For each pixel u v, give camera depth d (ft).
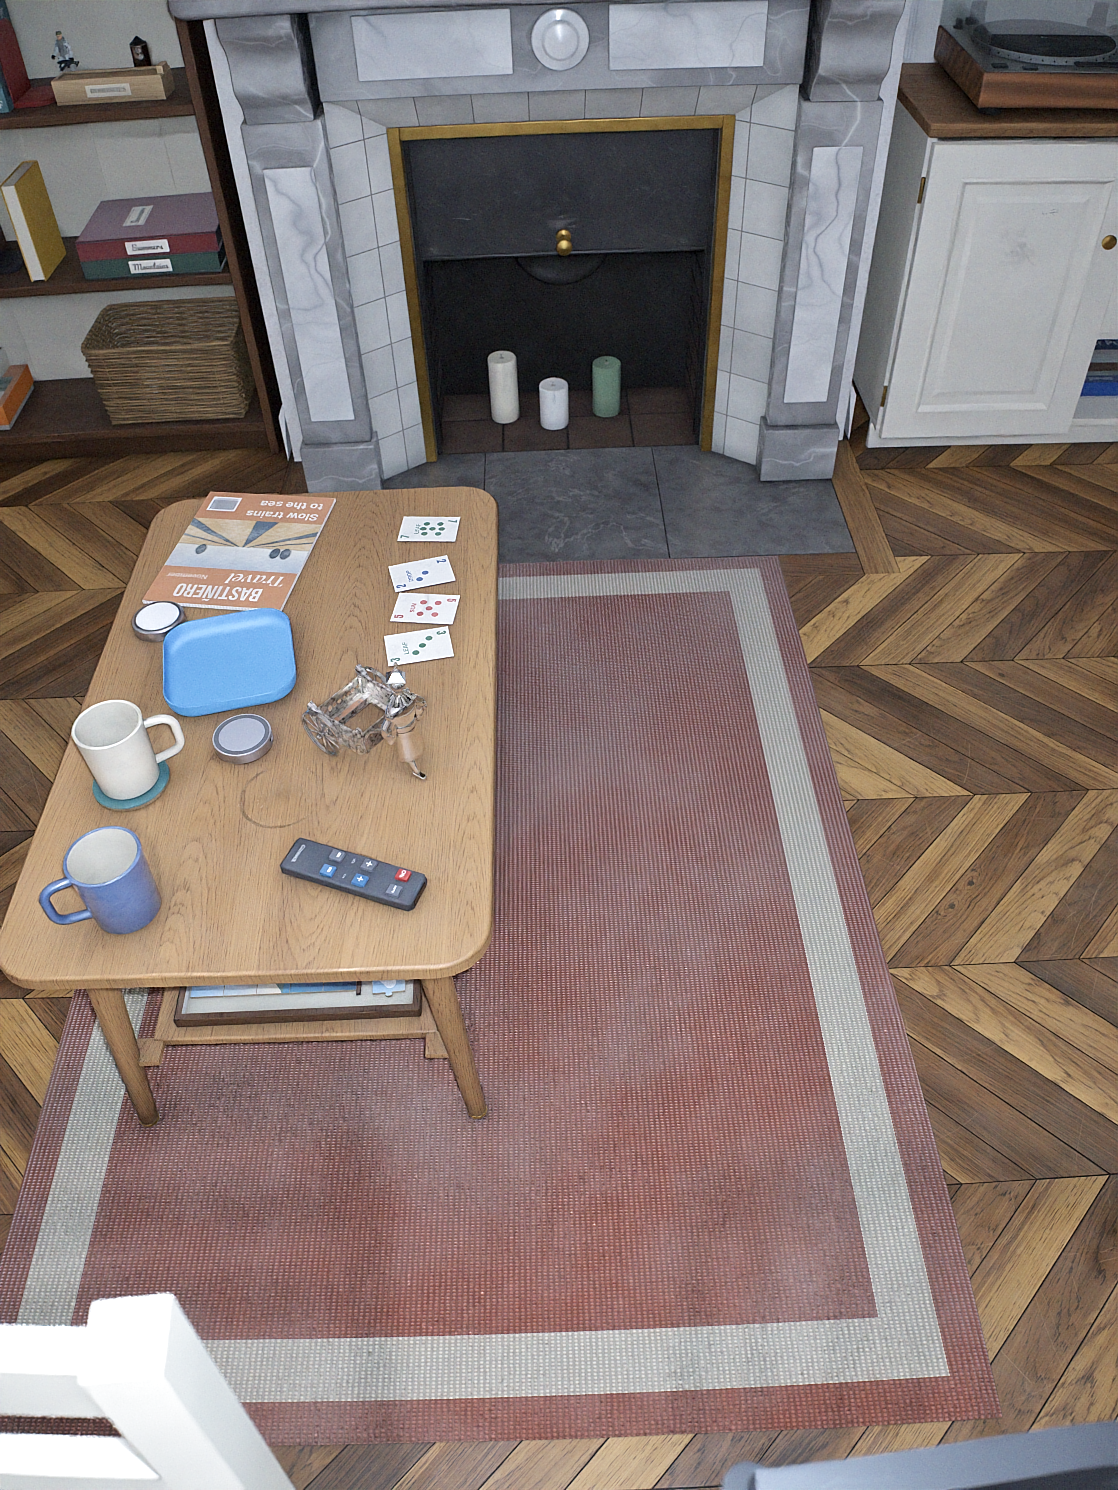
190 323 8.912
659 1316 4.387
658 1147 4.876
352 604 5.277
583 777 6.385
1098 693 6.752
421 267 7.728
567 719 6.706
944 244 7.282
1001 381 8.013
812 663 7.006
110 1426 4.148
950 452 8.622
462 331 8.999
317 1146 4.922
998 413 8.192
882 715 6.676
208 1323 4.407
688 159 7.271
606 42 6.345
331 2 5.780
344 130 6.807
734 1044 5.206
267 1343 4.352
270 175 6.768
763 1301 4.413
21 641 7.391
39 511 8.446
